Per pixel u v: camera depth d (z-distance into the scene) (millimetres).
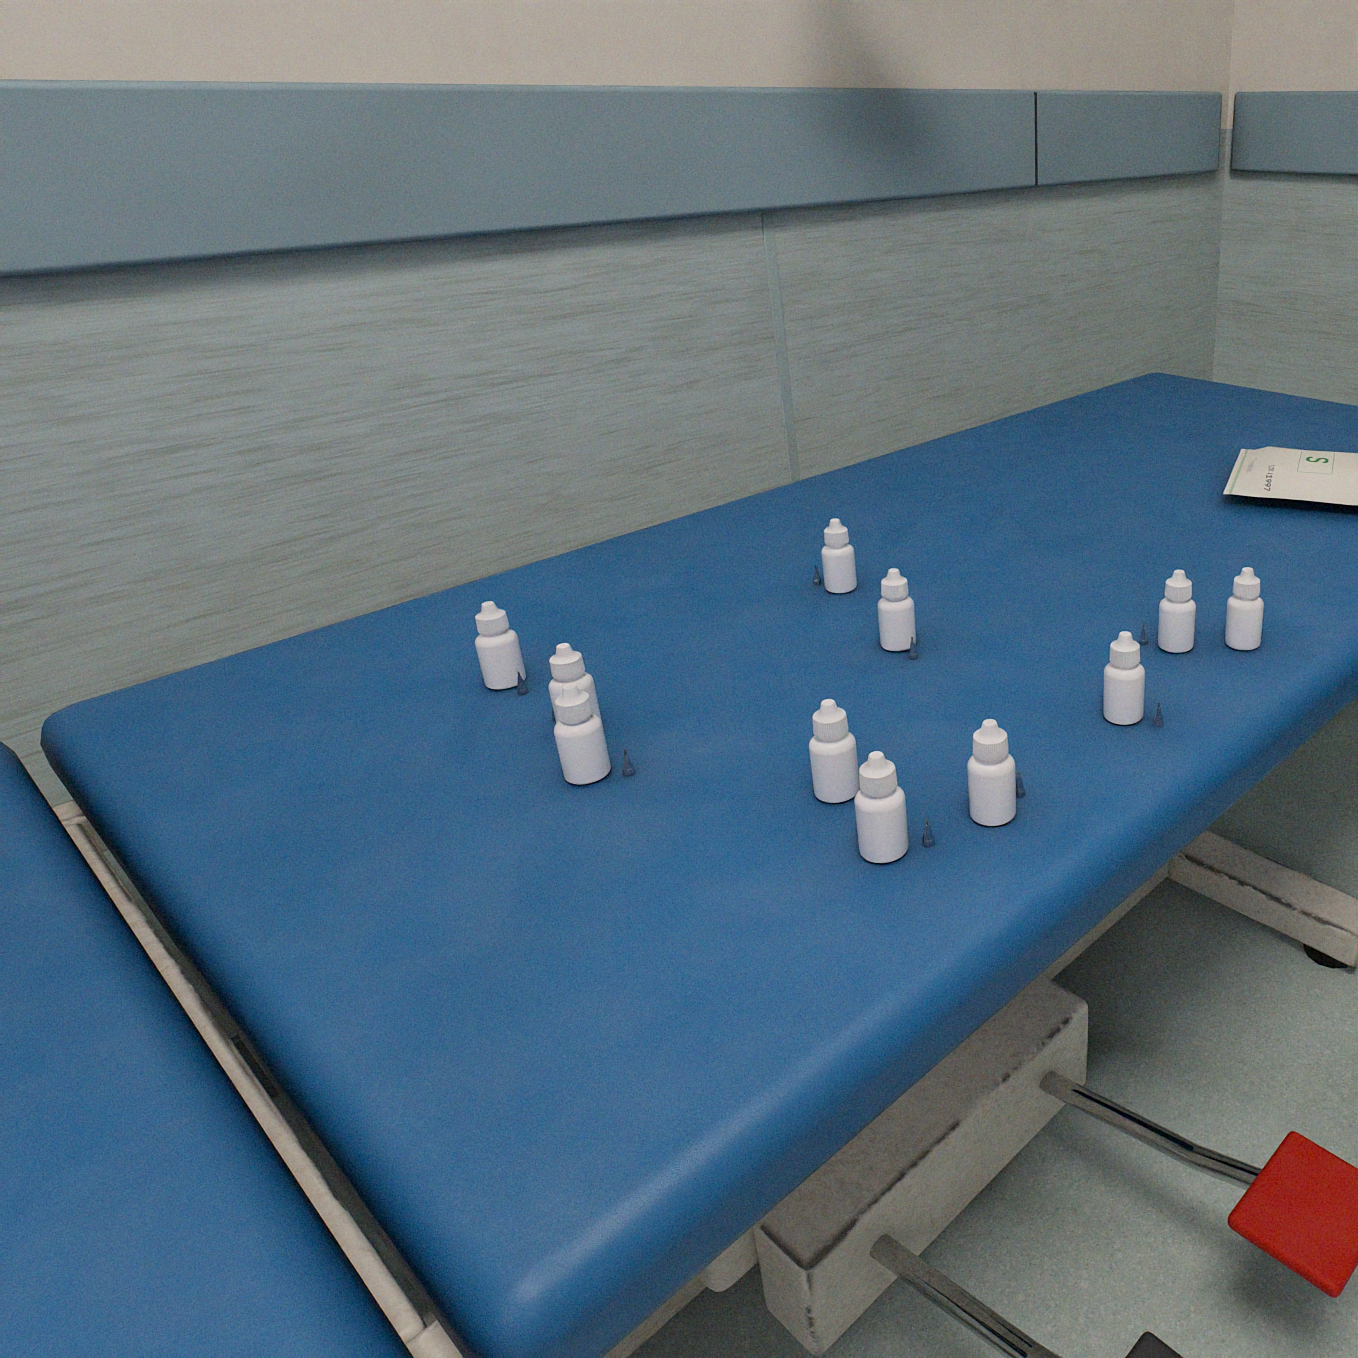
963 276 1434
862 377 1345
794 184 1172
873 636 809
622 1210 391
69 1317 356
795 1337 770
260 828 596
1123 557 948
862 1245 764
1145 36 1594
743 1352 805
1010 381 1560
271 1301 360
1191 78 1706
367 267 902
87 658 826
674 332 1133
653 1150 412
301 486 906
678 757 660
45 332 761
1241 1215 743
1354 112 1654
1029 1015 923
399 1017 472
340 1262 382
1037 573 916
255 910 535
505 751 666
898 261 1342
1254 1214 744
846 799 615
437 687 740
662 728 690
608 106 998
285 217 832
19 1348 347
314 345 888
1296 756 1536
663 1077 443
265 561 900
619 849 578
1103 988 1135
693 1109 429
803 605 859
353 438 927
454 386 979
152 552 840
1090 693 730
